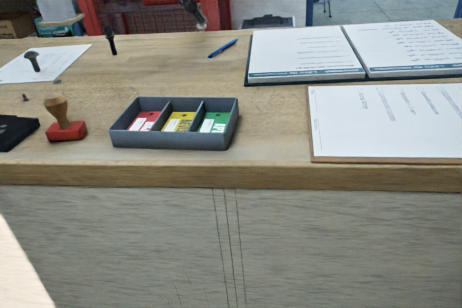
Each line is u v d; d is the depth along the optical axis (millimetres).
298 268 565
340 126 514
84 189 525
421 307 581
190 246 567
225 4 2350
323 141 486
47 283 673
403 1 4565
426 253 513
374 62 674
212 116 567
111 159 500
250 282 599
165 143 503
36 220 576
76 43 984
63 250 611
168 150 508
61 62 856
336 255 538
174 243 568
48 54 915
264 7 2476
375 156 449
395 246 513
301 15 2476
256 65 712
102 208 543
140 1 2292
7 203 562
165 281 626
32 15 2712
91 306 699
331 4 4746
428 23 838
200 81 704
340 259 542
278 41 822
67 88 725
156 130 533
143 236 567
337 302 600
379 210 480
